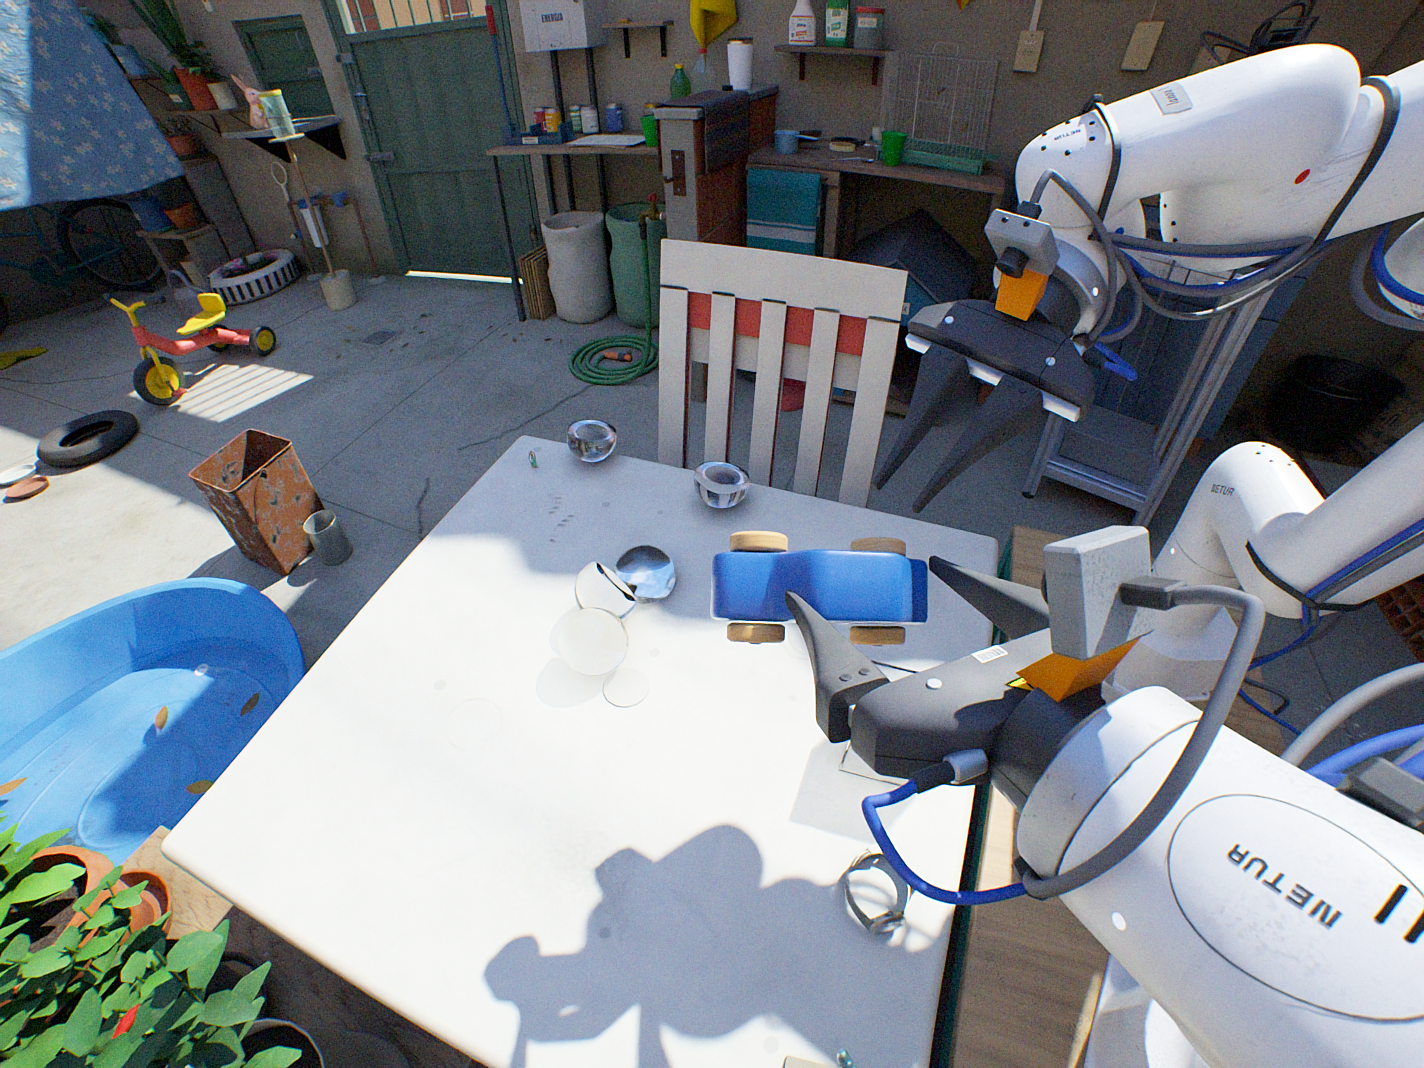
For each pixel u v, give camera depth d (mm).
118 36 2874
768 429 902
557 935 453
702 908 469
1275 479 415
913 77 1927
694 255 813
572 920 462
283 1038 484
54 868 593
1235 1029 115
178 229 3420
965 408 2225
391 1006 412
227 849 492
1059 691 194
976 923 446
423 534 1820
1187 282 1248
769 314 816
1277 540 376
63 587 1681
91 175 2463
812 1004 410
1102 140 310
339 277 3048
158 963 497
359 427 2266
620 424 2195
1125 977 402
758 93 1954
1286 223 308
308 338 2920
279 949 662
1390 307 1773
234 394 2545
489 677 641
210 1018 359
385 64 2596
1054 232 354
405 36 2469
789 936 449
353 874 482
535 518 818
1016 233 314
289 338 2945
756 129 2060
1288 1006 109
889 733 218
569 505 835
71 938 493
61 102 2336
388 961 431
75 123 2378
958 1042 385
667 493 847
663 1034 398
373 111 2798
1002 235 320
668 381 925
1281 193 294
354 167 3066
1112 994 395
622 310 2694
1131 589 172
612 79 2316
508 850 506
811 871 488
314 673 641
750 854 502
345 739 582
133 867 731
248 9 2644
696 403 2278
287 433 2270
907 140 2011
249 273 3346
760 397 882
